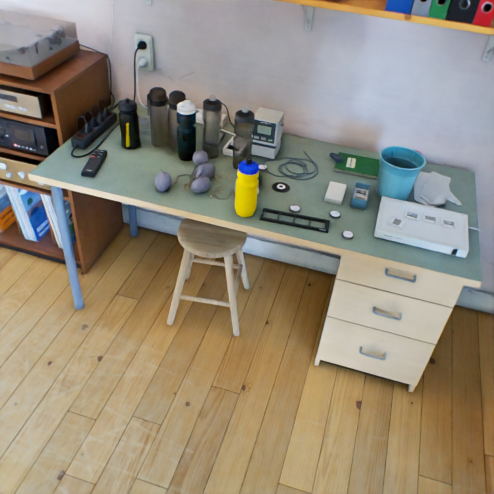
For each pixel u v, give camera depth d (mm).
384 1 1728
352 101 2158
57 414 2019
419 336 1978
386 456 1981
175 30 2190
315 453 1970
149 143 2153
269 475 1894
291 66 2142
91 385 2126
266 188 1962
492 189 2216
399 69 2028
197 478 1867
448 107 2062
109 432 1977
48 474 1841
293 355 2313
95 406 2056
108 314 2419
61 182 1905
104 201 2610
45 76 2077
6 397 2059
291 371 2247
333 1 1674
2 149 2258
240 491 1843
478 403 2189
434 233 1765
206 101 1972
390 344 2047
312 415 2092
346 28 1993
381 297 1915
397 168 1833
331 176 2058
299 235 1762
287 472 1907
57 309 2420
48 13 2309
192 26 2159
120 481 1840
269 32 2084
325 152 2197
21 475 1832
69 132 2162
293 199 1920
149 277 2621
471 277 1661
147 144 2146
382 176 1909
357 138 2251
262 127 2045
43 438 1941
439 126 2118
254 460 1933
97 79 2273
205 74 2272
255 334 2389
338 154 2171
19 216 2573
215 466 1905
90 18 2267
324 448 1988
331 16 1982
